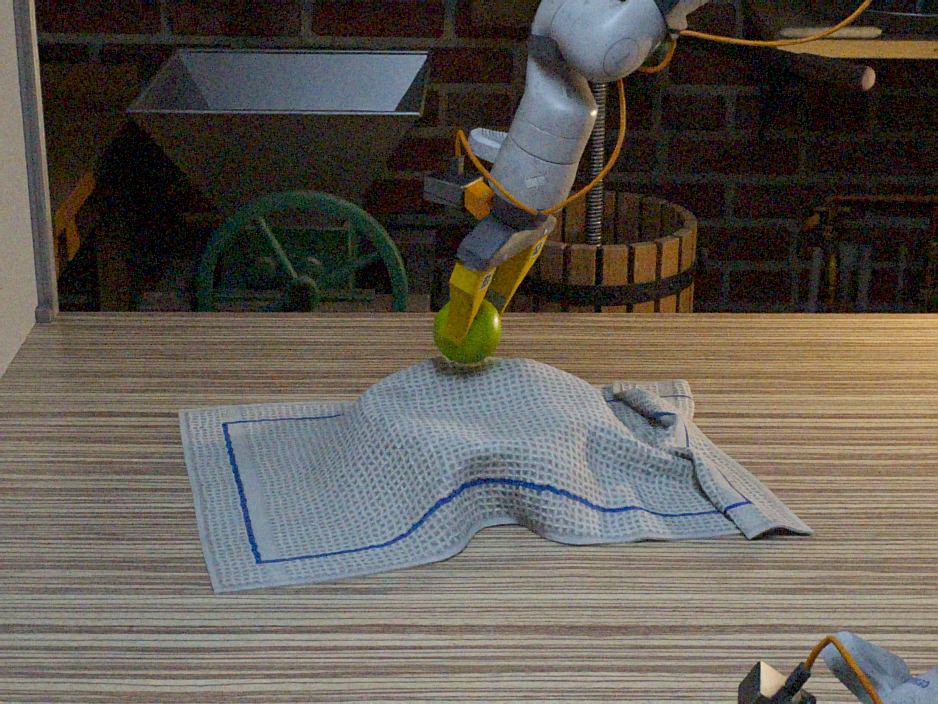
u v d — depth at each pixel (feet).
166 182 9.991
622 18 5.174
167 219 10.082
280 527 5.594
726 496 5.703
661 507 5.728
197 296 8.495
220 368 6.844
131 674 4.807
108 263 9.856
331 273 8.470
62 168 8.601
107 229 9.788
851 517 5.704
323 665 4.856
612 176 9.960
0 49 6.710
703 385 6.717
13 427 6.317
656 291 8.822
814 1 8.779
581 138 5.431
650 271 8.776
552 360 6.942
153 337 7.145
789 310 10.223
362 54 9.518
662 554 5.463
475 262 5.506
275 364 6.886
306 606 5.154
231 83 9.517
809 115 9.813
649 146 9.885
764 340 7.158
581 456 5.675
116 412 6.446
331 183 8.567
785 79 9.747
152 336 7.156
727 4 9.612
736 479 5.925
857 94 9.780
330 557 5.412
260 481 5.901
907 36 8.401
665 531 5.575
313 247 8.779
